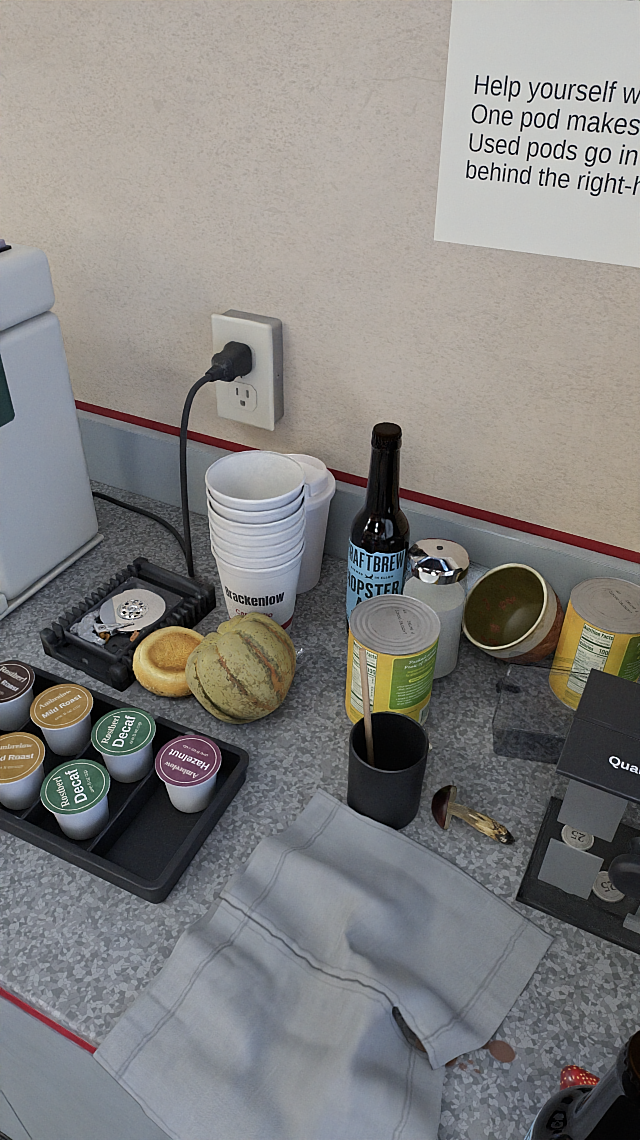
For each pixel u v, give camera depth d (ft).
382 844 1.991
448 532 2.666
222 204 2.459
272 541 2.250
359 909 1.783
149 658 2.337
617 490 2.374
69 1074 2.320
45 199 2.762
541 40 1.842
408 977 1.668
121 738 2.068
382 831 2.001
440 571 2.213
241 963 1.726
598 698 1.740
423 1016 1.607
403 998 1.602
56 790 1.936
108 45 2.344
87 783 1.954
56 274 2.927
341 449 2.764
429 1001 1.627
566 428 2.342
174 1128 1.532
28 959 1.764
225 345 2.586
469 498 2.632
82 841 1.988
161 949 1.787
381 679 2.135
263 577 2.322
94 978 1.733
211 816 1.954
